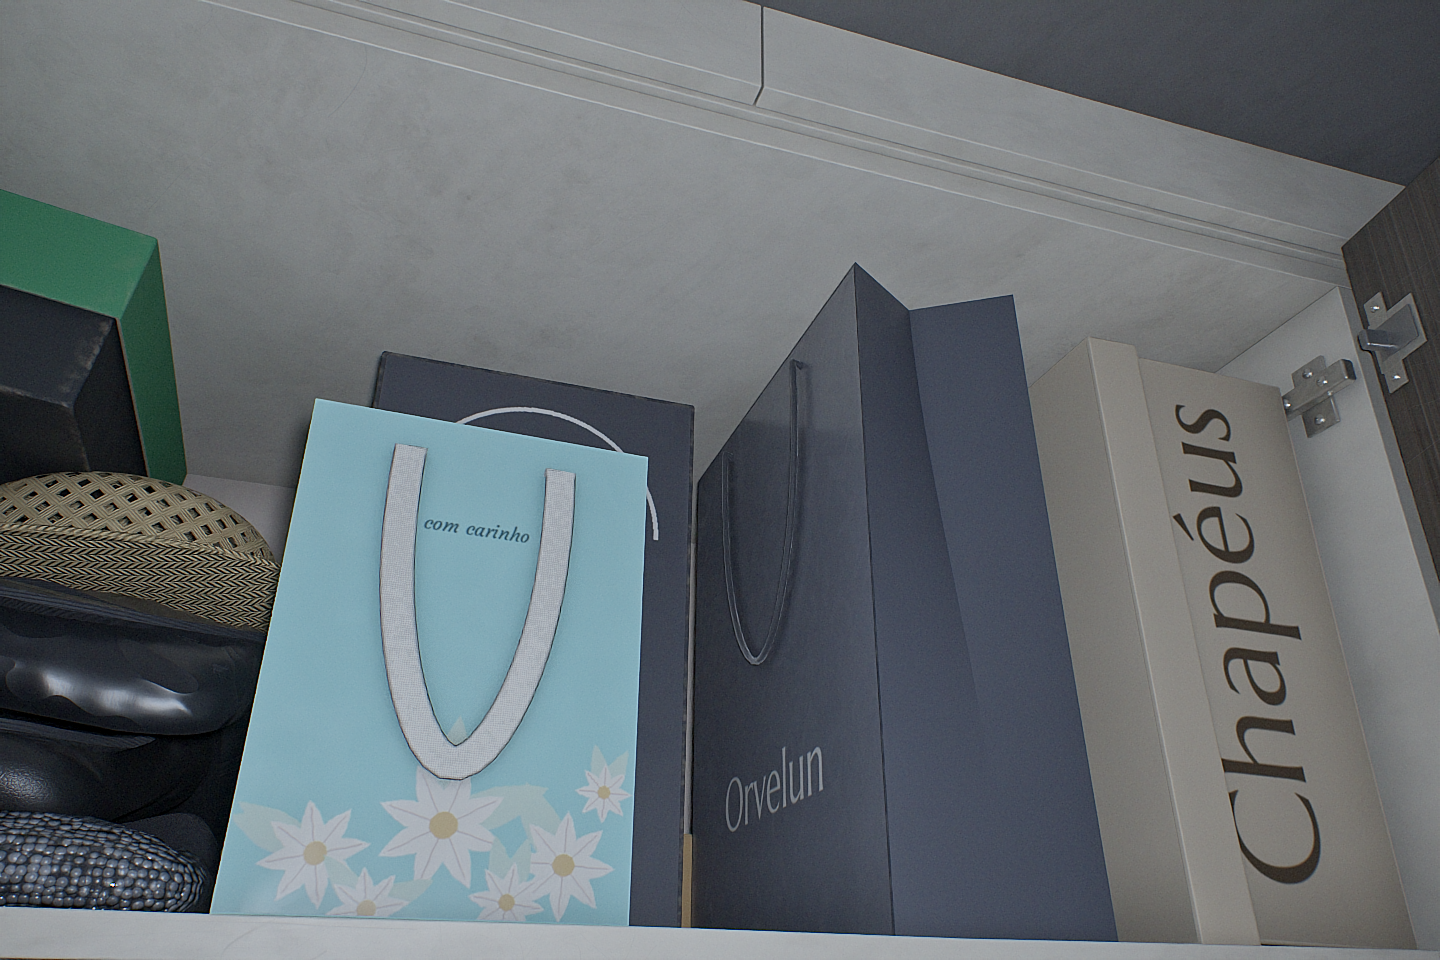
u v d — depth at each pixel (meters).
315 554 0.455
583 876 0.438
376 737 0.434
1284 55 1.146
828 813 0.555
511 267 0.693
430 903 0.415
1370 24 1.112
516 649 0.464
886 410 0.603
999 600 0.571
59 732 0.427
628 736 0.469
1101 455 0.647
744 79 0.581
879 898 0.490
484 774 0.442
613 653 0.483
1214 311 0.730
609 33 0.563
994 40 1.128
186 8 0.521
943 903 0.485
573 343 0.770
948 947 0.454
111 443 0.626
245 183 0.627
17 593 0.432
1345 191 0.713
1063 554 0.670
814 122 0.606
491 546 0.485
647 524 0.682
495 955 0.398
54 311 0.553
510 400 0.687
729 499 0.796
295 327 0.756
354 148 0.601
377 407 0.657
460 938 0.397
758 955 0.428
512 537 0.490
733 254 0.679
